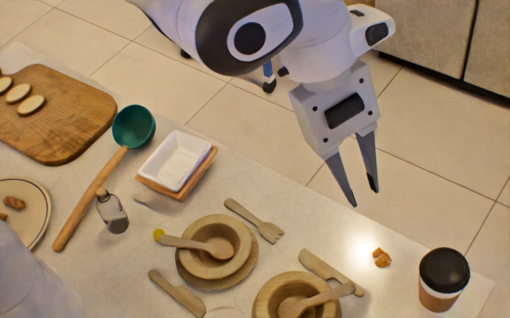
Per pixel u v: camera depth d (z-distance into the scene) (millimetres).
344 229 933
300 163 2214
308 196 982
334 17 596
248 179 1020
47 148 1100
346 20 608
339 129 702
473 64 2193
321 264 889
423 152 2180
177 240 897
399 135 2246
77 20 2988
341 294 809
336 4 594
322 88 655
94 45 2834
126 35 2855
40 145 1107
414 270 873
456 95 2347
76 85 1208
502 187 2039
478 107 2292
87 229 990
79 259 953
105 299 901
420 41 2277
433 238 1942
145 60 2713
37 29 2980
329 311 810
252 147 2293
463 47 2168
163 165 1031
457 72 2268
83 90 1195
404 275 869
